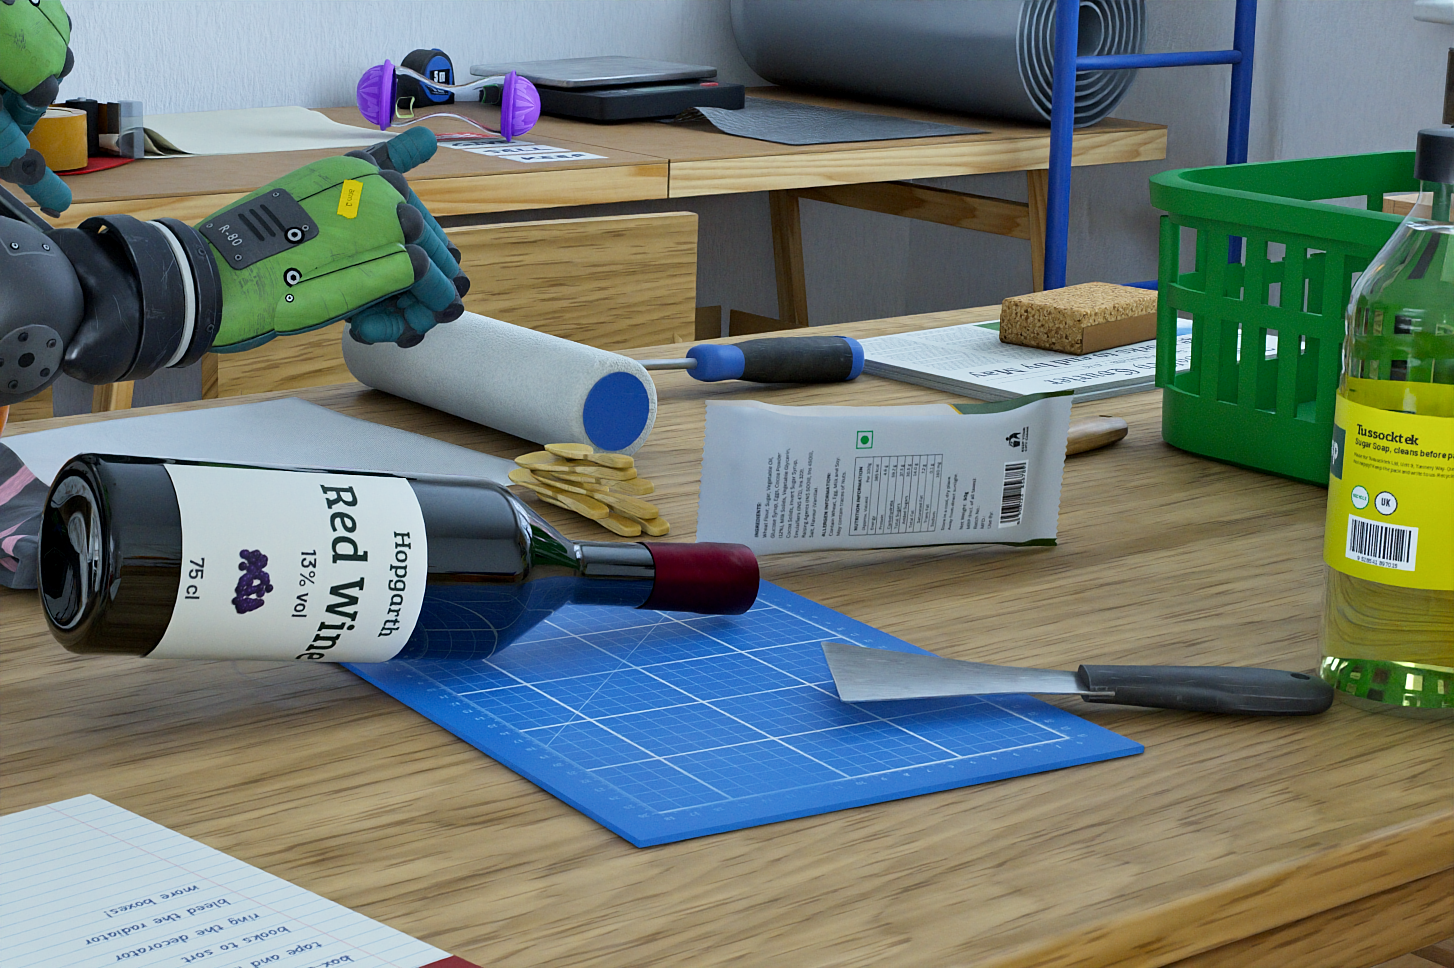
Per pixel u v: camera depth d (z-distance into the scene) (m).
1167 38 3.558
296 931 0.869
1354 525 1.133
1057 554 1.374
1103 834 1.000
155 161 2.765
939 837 0.992
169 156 2.796
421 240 1.195
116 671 1.145
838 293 3.889
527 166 2.822
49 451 1.508
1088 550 1.383
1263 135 3.463
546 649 1.182
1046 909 0.930
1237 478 1.544
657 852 0.969
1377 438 1.119
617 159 2.900
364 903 0.916
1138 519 1.447
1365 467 1.125
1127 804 1.031
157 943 0.857
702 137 3.112
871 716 1.110
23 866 0.914
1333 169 1.701
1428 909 1.165
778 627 1.225
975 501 1.347
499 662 1.162
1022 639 1.231
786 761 1.055
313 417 1.609
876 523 1.329
